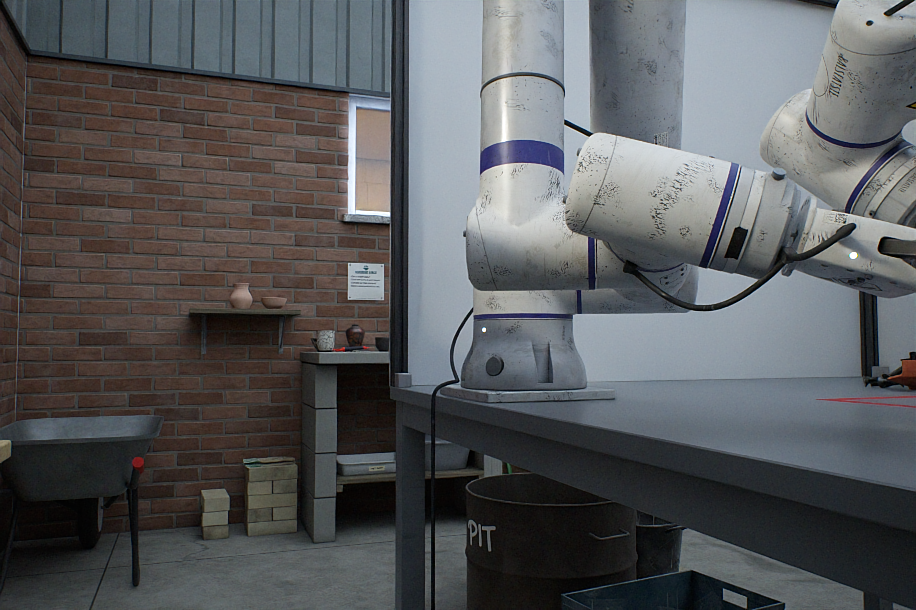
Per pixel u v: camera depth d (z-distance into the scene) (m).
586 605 2.120
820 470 0.483
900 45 0.690
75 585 2.788
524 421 0.901
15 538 3.419
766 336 1.835
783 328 1.855
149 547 3.314
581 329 1.653
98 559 3.128
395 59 1.501
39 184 3.524
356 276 4.026
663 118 1.015
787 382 1.629
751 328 1.820
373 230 4.076
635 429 0.717
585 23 1.697
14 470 2.627
